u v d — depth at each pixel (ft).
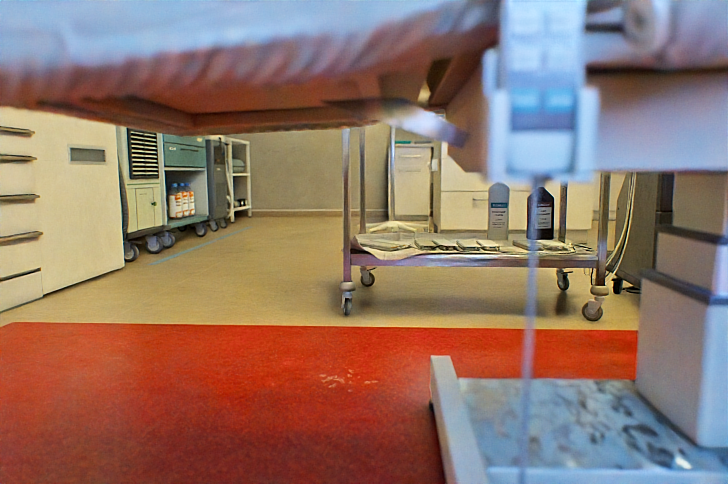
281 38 1.504
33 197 6.412
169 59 1.555
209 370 4.225
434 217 12.966
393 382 3.964
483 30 1.543
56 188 6.993
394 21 1.478
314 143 18.616
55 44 1.542
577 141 1.344
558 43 1.336
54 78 1.619
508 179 1.360
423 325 5.438
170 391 3.821
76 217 7.435
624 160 1.726
